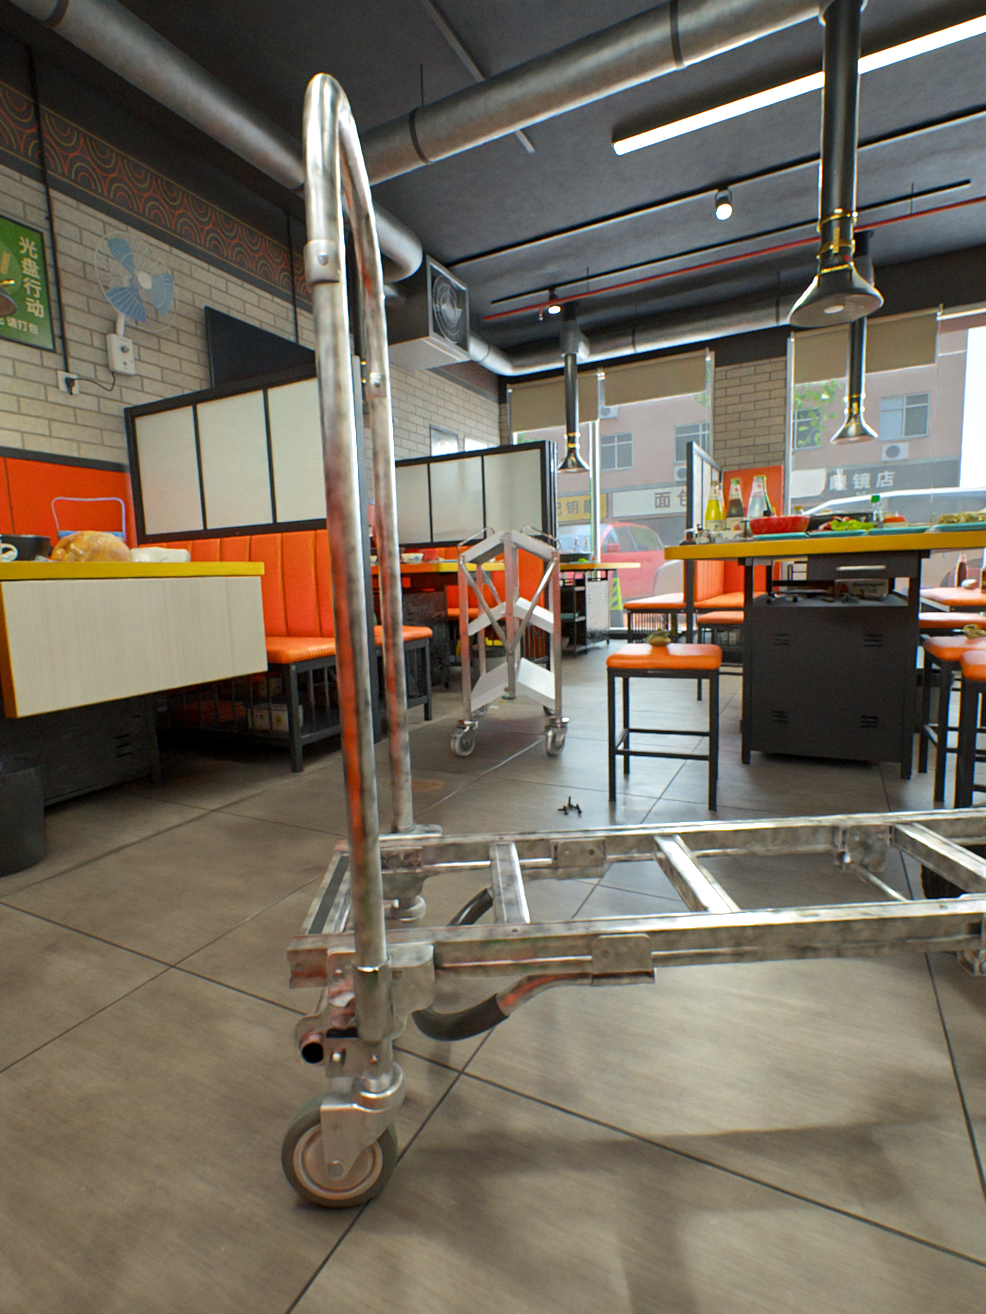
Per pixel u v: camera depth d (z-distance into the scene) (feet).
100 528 10.269
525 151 11.840
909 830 3.267
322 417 1.997
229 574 6.659
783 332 18.210
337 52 9.474
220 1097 2.863
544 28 9.185
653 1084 2.850
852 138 7.366
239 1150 2.591
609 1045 3.094
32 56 9.178
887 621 6.617
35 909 4.617
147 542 10.558
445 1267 2.125
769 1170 2.425
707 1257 2.127
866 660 6.746
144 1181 2.471
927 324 16.667
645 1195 2.346
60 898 4.769
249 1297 2.056
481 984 3.590
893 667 6.644
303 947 2.389
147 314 10.874
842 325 17.395
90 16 7.388
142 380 10.834
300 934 2.512
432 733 9.427
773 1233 2.196
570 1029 3.212
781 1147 2.519
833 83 7.345
